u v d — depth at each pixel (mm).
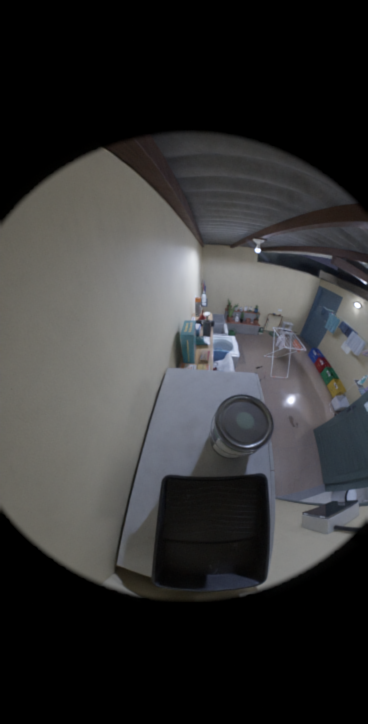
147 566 101
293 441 1747
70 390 152
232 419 287
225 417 292
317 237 539
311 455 1479
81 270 137
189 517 205
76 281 135
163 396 522
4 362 58
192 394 522
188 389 540
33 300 81
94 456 184
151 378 477
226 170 163
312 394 2348
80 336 166
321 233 431
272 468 298
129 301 290
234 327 4061
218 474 311
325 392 2316
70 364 152
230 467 322
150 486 290
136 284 305
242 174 167
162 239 403
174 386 555
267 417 280
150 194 216
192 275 1351
